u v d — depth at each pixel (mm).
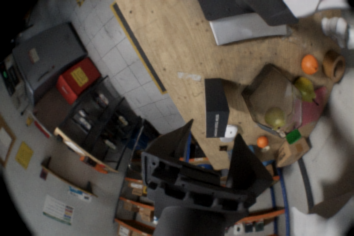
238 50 229
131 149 1853
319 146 351
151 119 1783
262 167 86
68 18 500
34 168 336
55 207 385
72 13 477
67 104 954
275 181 881
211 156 635
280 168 938
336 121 219
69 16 487
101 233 748
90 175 1077
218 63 261
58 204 448
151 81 1278
